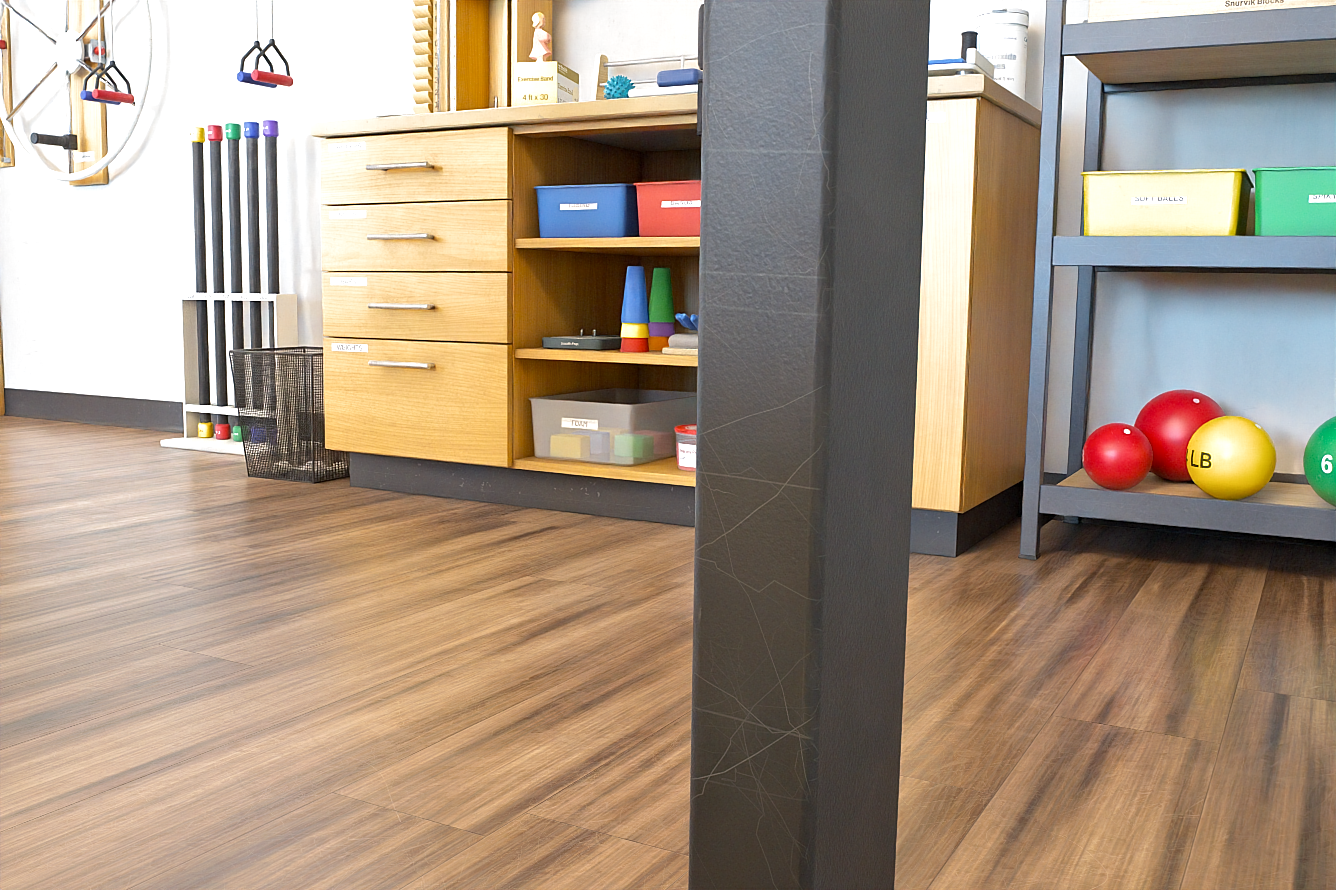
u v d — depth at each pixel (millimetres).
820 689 245
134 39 3835
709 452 248
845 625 255
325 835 1049
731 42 236
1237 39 1953
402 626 1710
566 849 1033
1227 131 2368
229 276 3736
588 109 2396
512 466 2620
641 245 2415
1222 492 2117
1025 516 2203
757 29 233
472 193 2569
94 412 4117
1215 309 2414
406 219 2662
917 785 1179
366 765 1207
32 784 1139
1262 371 2385
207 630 1670
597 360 2492
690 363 2390
